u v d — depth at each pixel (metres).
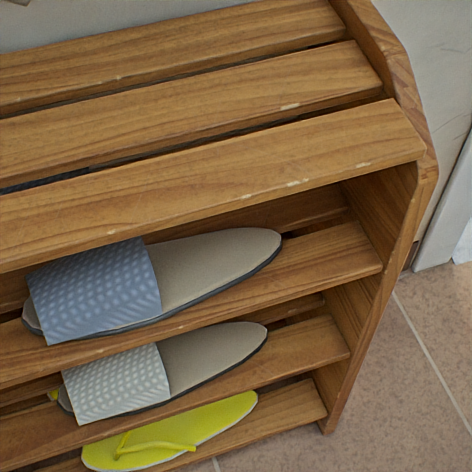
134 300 0.558
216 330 0.764
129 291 0.554
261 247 0.619
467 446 0.966
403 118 0.521
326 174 0.490
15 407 0.900
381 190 0.596
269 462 0.944
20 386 0.736
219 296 0.607
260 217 0.654
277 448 0.955
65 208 0.466
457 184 0.942
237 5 0.585
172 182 0.481
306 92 0.533
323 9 0.586
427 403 0.998
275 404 0.915
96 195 0.473
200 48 0.555
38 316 0.548
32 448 0.701
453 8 0.694
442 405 0.997
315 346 0.773
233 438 0.889
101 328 0.570
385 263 0.628
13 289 0.604
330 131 0.512
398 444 0.964
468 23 0.718
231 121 0.515
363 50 0.560
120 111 0.515
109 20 0.567
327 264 0.629
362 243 0.642
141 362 0.691
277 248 0.627
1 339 0.578
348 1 0.563
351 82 0.540
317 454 0.952
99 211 0.466
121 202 0.470
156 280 0.597
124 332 0.584
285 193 0.490
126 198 0.472
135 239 0.557
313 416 0.908
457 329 1.064
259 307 0.611
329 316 0.794
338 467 0.944
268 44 0.561
